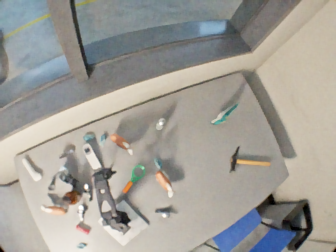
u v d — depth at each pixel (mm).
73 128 853
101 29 1895
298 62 969
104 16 1965
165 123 944
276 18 630
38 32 1708
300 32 845
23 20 1706
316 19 683
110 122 883
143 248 735
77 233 685
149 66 693
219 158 953
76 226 673
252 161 959
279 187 1531
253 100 1121
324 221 986
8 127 498
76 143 815
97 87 624
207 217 847
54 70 603
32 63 1588
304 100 1036
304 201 1165
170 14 2192
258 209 1666
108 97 738
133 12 2074
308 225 1130
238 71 1215
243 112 1074
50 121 655
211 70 976
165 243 765
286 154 1355
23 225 1115
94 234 706
